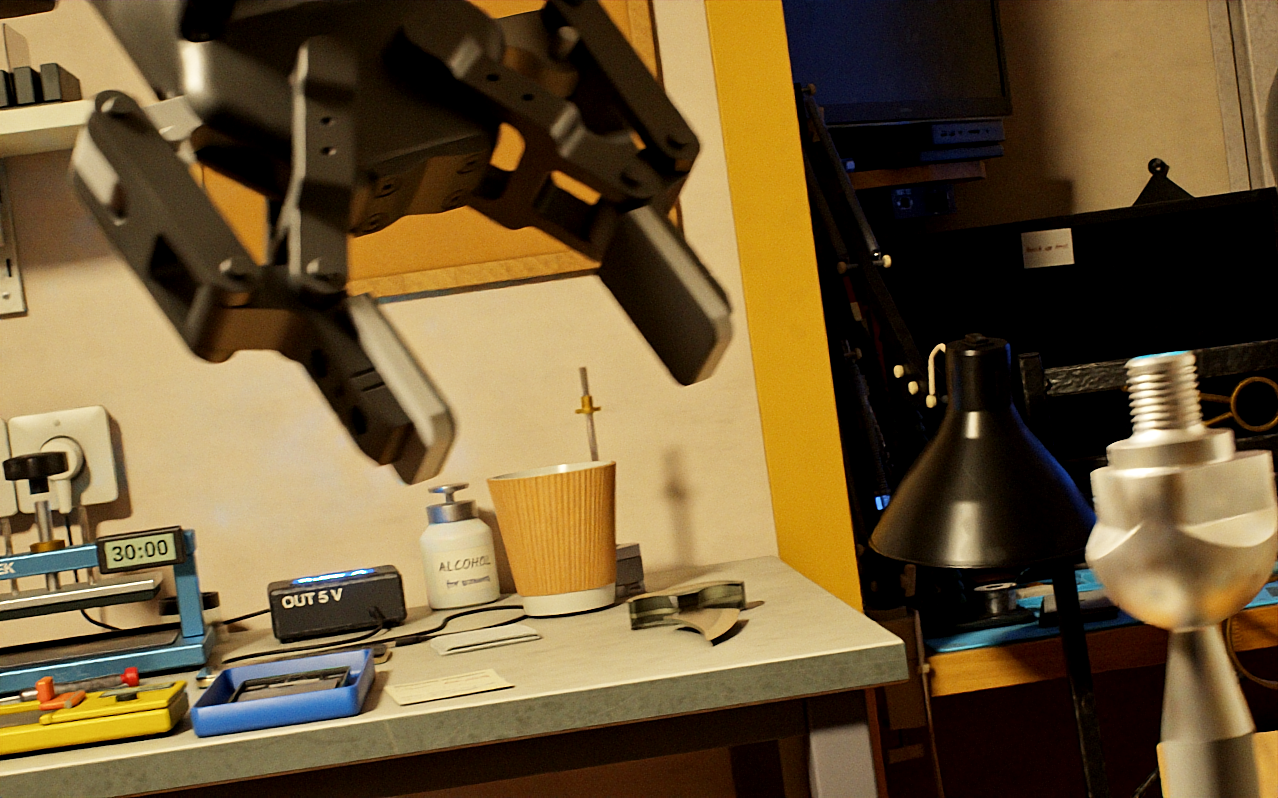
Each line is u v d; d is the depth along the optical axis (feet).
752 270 8.103
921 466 7.791
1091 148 10.721
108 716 5.978
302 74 2.024
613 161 2.111
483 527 7.849
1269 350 8.187
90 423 7.894
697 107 8.122
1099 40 10.711
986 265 10.332
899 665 5.952
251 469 8.051
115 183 1.970
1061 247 10.329
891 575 8.658
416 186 2.080
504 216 2.157
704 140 8.127
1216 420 8.228
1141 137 10.735
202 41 2.056
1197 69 10.741
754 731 6.051
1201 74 10.743
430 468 1.934
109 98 1.978
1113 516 1.675
